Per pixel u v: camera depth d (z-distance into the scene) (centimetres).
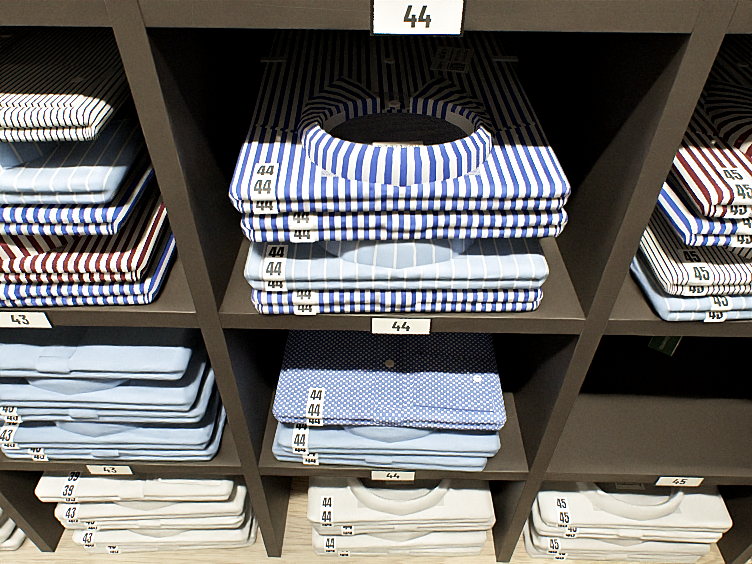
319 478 70.0
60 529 75.7
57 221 38.1
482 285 41.4
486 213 38.0
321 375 56.8
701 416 63.9
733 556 72.0
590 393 66.4
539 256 41.8
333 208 36.8
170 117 33.0
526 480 59.5
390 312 43.6
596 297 41.5
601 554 72.7
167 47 32.3
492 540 75.9
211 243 41.4
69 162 38.0
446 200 36.8
